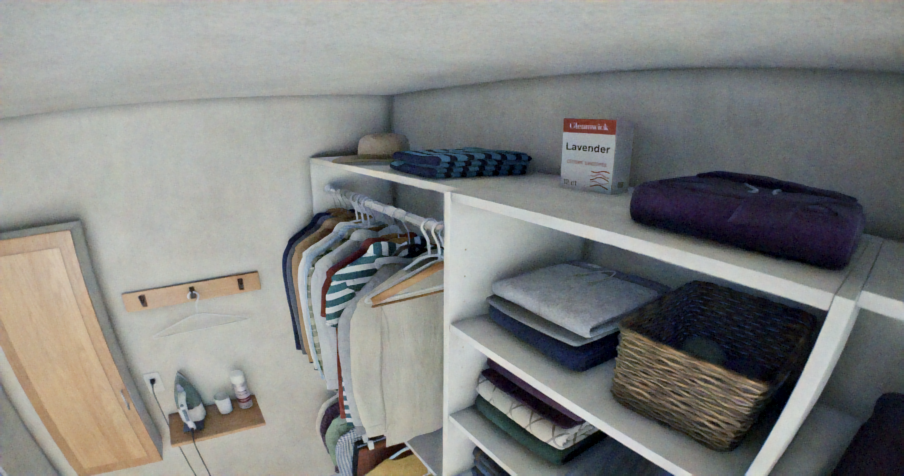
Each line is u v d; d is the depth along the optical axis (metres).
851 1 0.232
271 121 1.537
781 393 0.558
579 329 0.653
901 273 0.323
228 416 1.646
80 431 1.255
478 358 0.942
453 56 0.753
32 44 0.349
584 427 0.772
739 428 0.431
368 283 1.151
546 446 0.771
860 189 0.503
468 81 1.202
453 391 0.933
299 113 1.585
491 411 0.900
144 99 1.150
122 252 1.364
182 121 1.357
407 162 1.065
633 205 0.511
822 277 0.324
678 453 0.465
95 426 1.287
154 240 1.422
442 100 1.450
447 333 0.873
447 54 0.731
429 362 1.198
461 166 0.976
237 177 1.532
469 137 1.364
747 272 0.355
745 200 0.403
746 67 0.607
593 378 0.655
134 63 0.577
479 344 0.783
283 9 0.395
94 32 0.364
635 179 0.884
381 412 1.156
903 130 0.427
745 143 0.659
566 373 0.674
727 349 0.677
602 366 0.690
